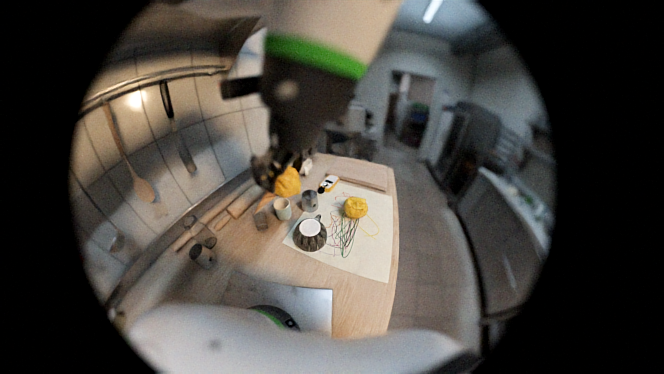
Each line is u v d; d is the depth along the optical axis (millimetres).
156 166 220
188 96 249
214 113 370
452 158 1370
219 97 360
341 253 305
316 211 433
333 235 353
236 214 377
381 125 2713
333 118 112
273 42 51
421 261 852
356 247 315
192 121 301
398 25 983
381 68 1905
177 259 232
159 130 201
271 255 302
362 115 800
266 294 210
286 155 174
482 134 799
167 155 251
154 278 146
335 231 364
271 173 251
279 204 410
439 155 1852
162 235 239
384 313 164
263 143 681
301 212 433
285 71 67
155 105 159
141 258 144
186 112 268
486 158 850
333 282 243
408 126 3771
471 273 515
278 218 411
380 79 2076
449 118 1406
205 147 384
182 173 318
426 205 1452
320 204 461
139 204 171
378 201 459
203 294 179
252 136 594
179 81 195
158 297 109
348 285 234
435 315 404
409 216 1339
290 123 116
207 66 229
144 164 179
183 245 274
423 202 1509
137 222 160
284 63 62
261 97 95
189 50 160
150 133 175
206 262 233
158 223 238
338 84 78
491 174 634
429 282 661
